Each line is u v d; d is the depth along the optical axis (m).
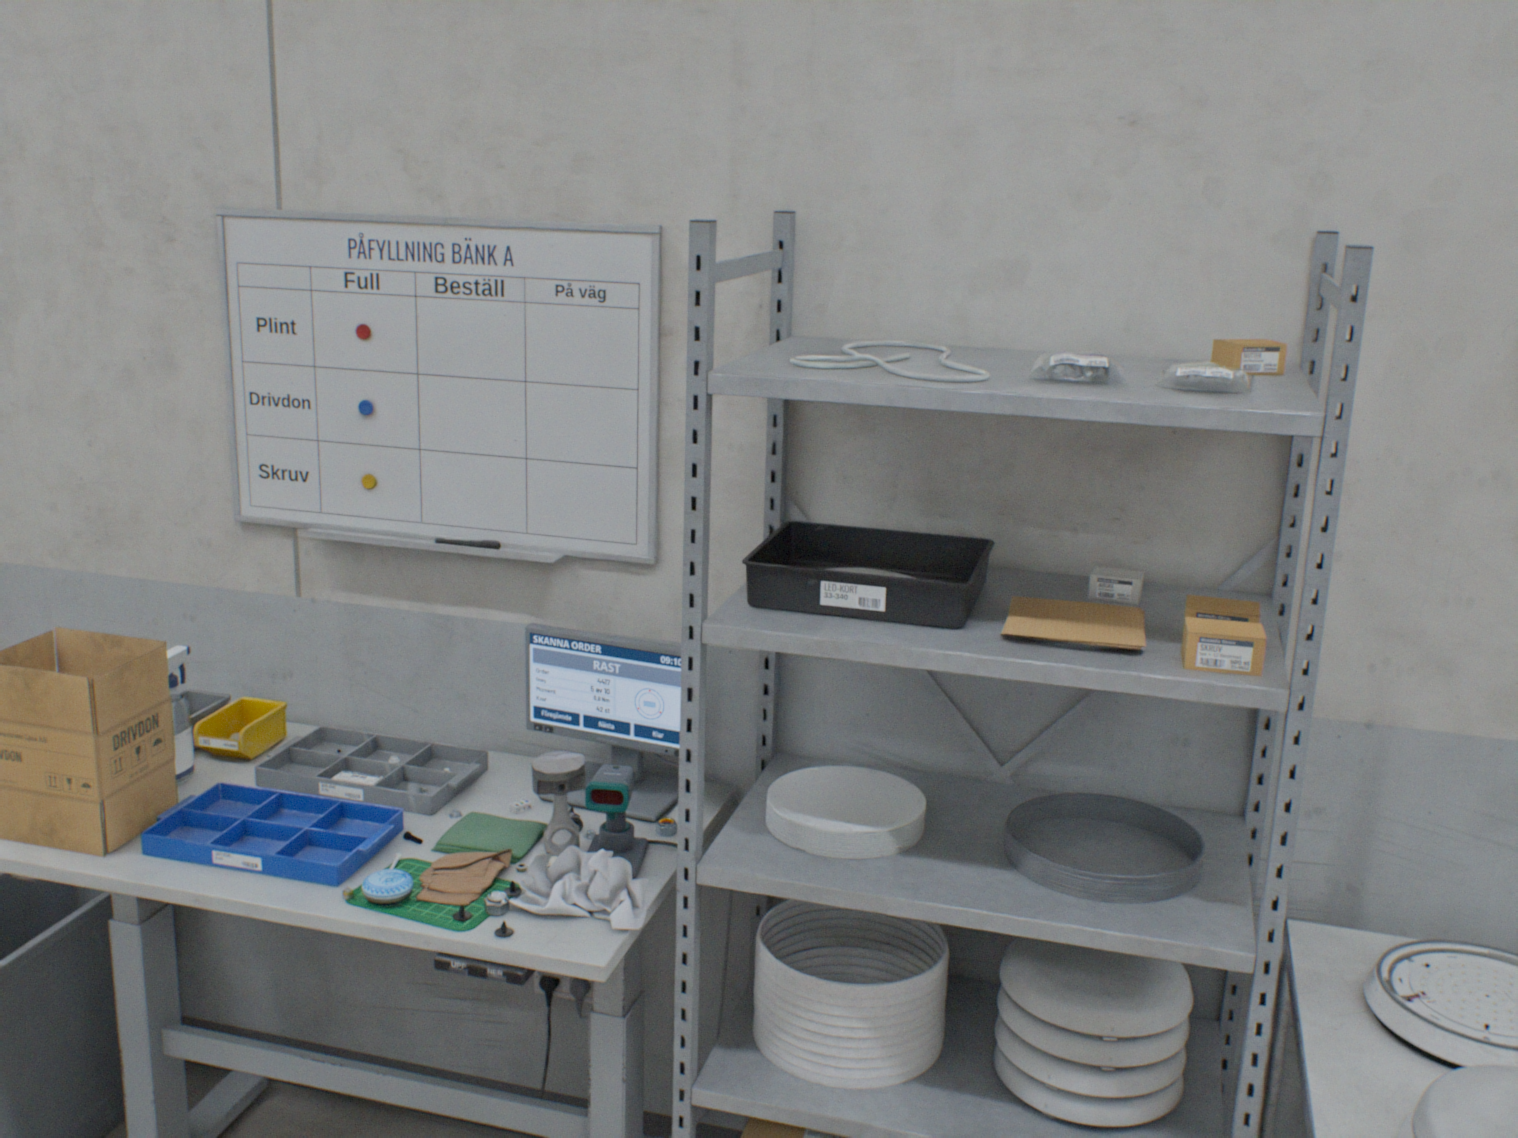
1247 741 2.591
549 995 3.038
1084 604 2.357
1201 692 2.082
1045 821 2.565
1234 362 2.278
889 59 2.490
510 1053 3.190
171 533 3.119
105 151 2.948
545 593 2.907
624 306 2.710
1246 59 2.340
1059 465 2.570
